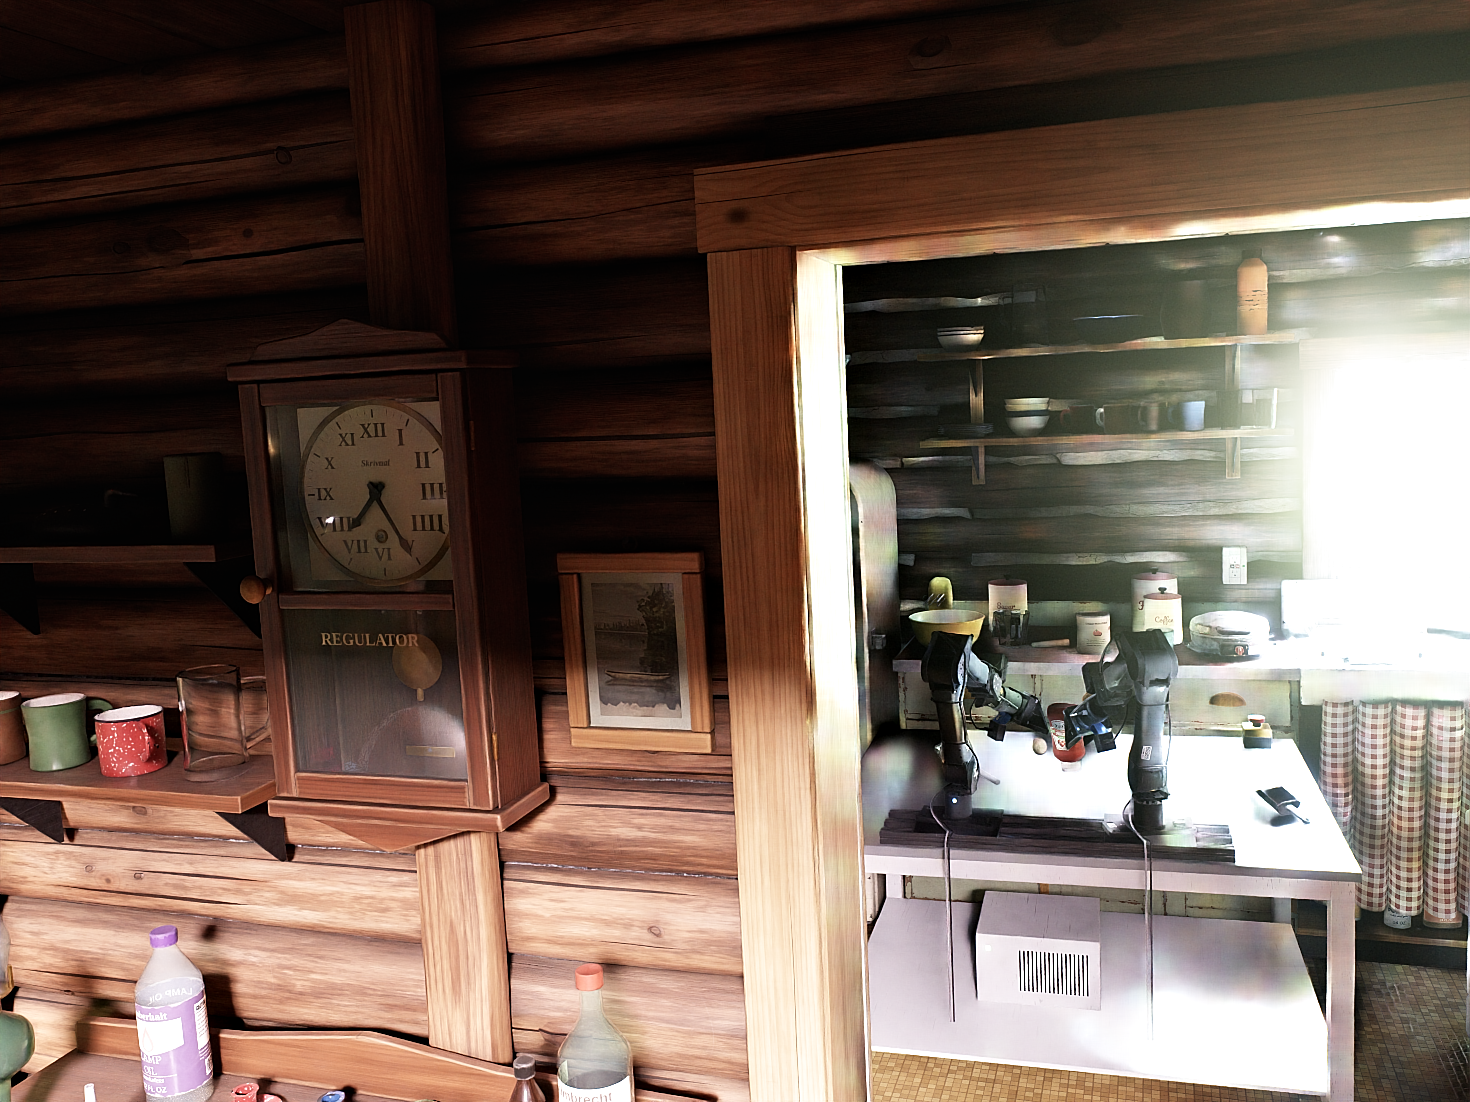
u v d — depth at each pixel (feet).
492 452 4.797
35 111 5.830
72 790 5.457
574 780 5.481
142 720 5.551
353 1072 5.545
